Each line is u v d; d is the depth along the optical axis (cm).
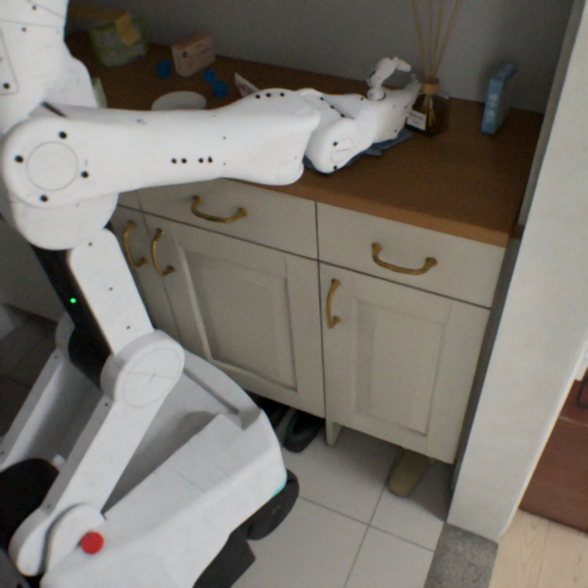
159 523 120.2
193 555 127.6
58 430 127.1
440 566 149.3
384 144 114.0
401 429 149.2
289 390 158.4
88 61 142.5
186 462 129.0
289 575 149.6
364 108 85.0
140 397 115.2
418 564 150.3
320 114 80.3
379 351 131.9
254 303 138.8
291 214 114.5
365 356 135.8
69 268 94.4
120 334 108.4
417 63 124.3
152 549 119.6
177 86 132.8
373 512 159.7
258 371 159.0
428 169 109.0
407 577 148.3
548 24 109.4
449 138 115.5
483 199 102.7
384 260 112.7
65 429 128.6
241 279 134.7
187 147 66.8
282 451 172.6
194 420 145.1
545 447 133.9
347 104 84.5
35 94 53.9
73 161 58.5
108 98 130.3
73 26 153.4
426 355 126.9
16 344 202.9
